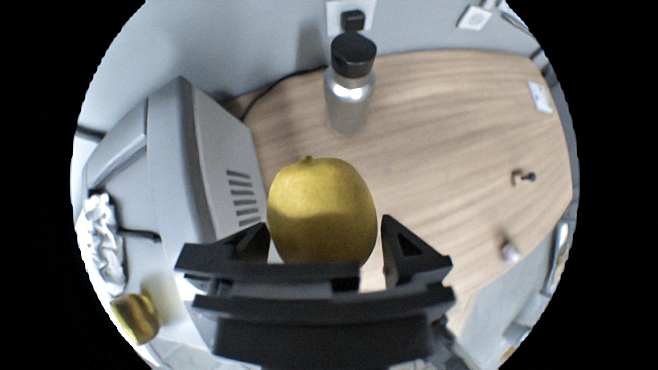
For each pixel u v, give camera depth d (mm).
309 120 406
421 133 394
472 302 464
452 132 391
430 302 58
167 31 174
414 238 110
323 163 118
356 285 78
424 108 397
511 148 380
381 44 372
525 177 337
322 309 62
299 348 54
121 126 179
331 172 113
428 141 392
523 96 385
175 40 200
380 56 410
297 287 72
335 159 125
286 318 60
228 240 105
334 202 107
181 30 189
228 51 279
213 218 197
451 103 395
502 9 181
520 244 361
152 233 203
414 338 52
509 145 380
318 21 275
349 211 108
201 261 79
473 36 346
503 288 1038
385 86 404
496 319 1015
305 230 105
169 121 173
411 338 52
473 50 401
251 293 70
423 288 70
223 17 205
